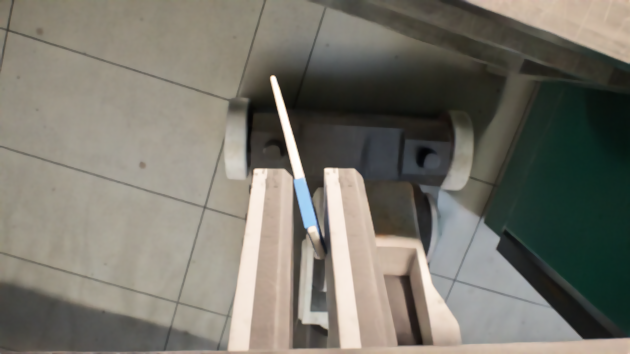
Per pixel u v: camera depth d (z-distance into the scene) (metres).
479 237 1.431
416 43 1.292
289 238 0.100
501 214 1.308
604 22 0.414
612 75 0.765
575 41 0.417
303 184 0.119
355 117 1.174
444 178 1.170
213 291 1.433
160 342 1.465
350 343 0.075
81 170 1.332
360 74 1.305
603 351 0.062
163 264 1.406
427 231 0.743
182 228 1.383
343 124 1.143
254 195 0.110
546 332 1.518
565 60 0.760
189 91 1.295
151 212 1.368
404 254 0.688
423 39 1.066
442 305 0.614
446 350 0.062
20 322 1.430
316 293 1.175
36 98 1.280
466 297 1.475
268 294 0.084
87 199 1.351
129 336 1.456
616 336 0.815
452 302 1.477
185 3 1.242
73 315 1.432
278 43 1.276
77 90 1.281
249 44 1.273
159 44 1.263
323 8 1.261
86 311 1.430
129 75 1.278
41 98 1.281
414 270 0.685
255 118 1.133
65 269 1.397
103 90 1.284
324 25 1.271
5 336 1.438
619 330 0.849
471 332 1.505
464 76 1.318
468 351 0.062
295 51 1.283
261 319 0.079
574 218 1.007
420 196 0.748
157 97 1.295
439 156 1.148
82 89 1.281
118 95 1.289
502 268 1.458
